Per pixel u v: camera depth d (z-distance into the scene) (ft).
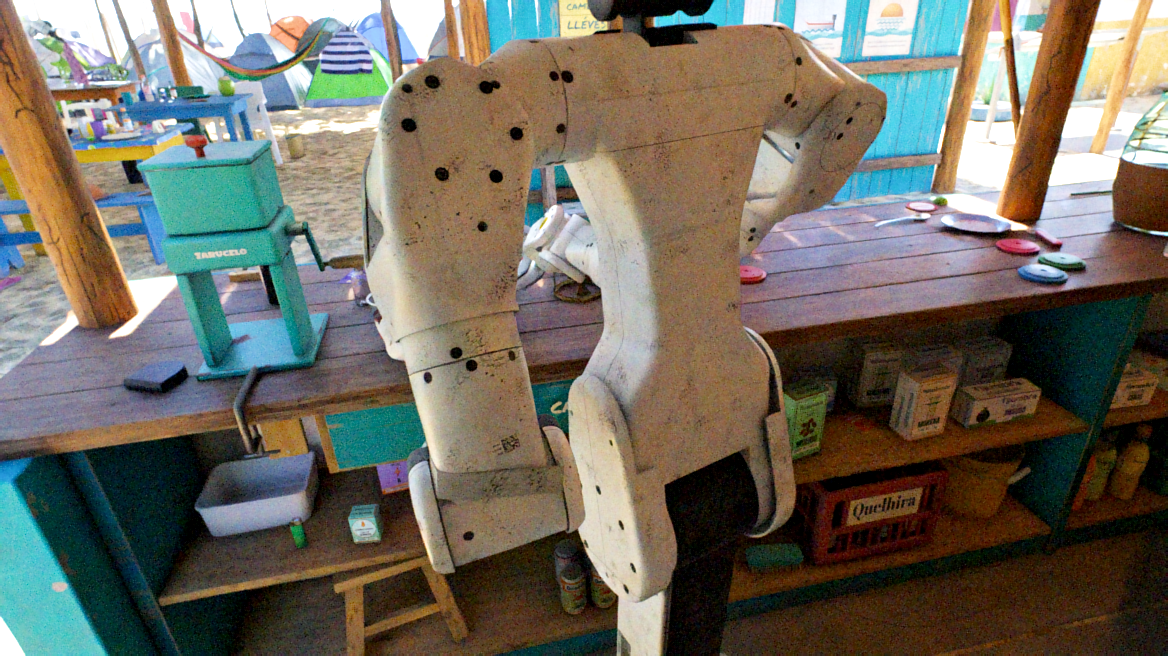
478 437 1.528
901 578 6.027
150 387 3.798
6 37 3.887
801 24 14.626
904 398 5.435
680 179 1.905
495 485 1.580
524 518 1.615
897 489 5.599
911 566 5.982
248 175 3.561
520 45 1.659
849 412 5.901
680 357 2.088
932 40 15.492
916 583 6.048
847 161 2.379
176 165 3.450
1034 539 6.217
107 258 4.570
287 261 3.949
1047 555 6.300
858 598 5.918
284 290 3.853
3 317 12.215
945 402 5.422
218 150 3.707
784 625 5.690
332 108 36.703
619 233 2.010
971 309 4.545
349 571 4.781
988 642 5.501
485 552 1.631
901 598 5.905
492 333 1.510
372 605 5.628
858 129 2.266
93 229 4.463
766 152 2.443
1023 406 5.662
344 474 5.363
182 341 4.409
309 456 5.201
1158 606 5.774
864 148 2.375
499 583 5.790
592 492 2.324
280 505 4.750
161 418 3.588
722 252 2.063
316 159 24.275
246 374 3.957
